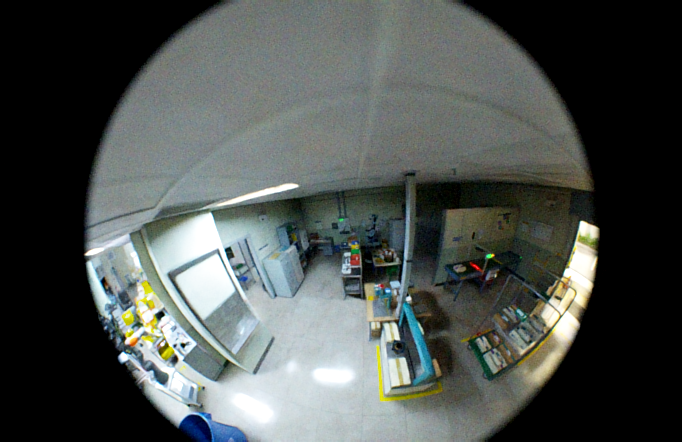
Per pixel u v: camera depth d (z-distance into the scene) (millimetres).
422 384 668
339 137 303
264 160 363
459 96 106
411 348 1108
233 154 251
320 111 180
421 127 244
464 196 4218
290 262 3359
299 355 1682
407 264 1294
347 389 1106
